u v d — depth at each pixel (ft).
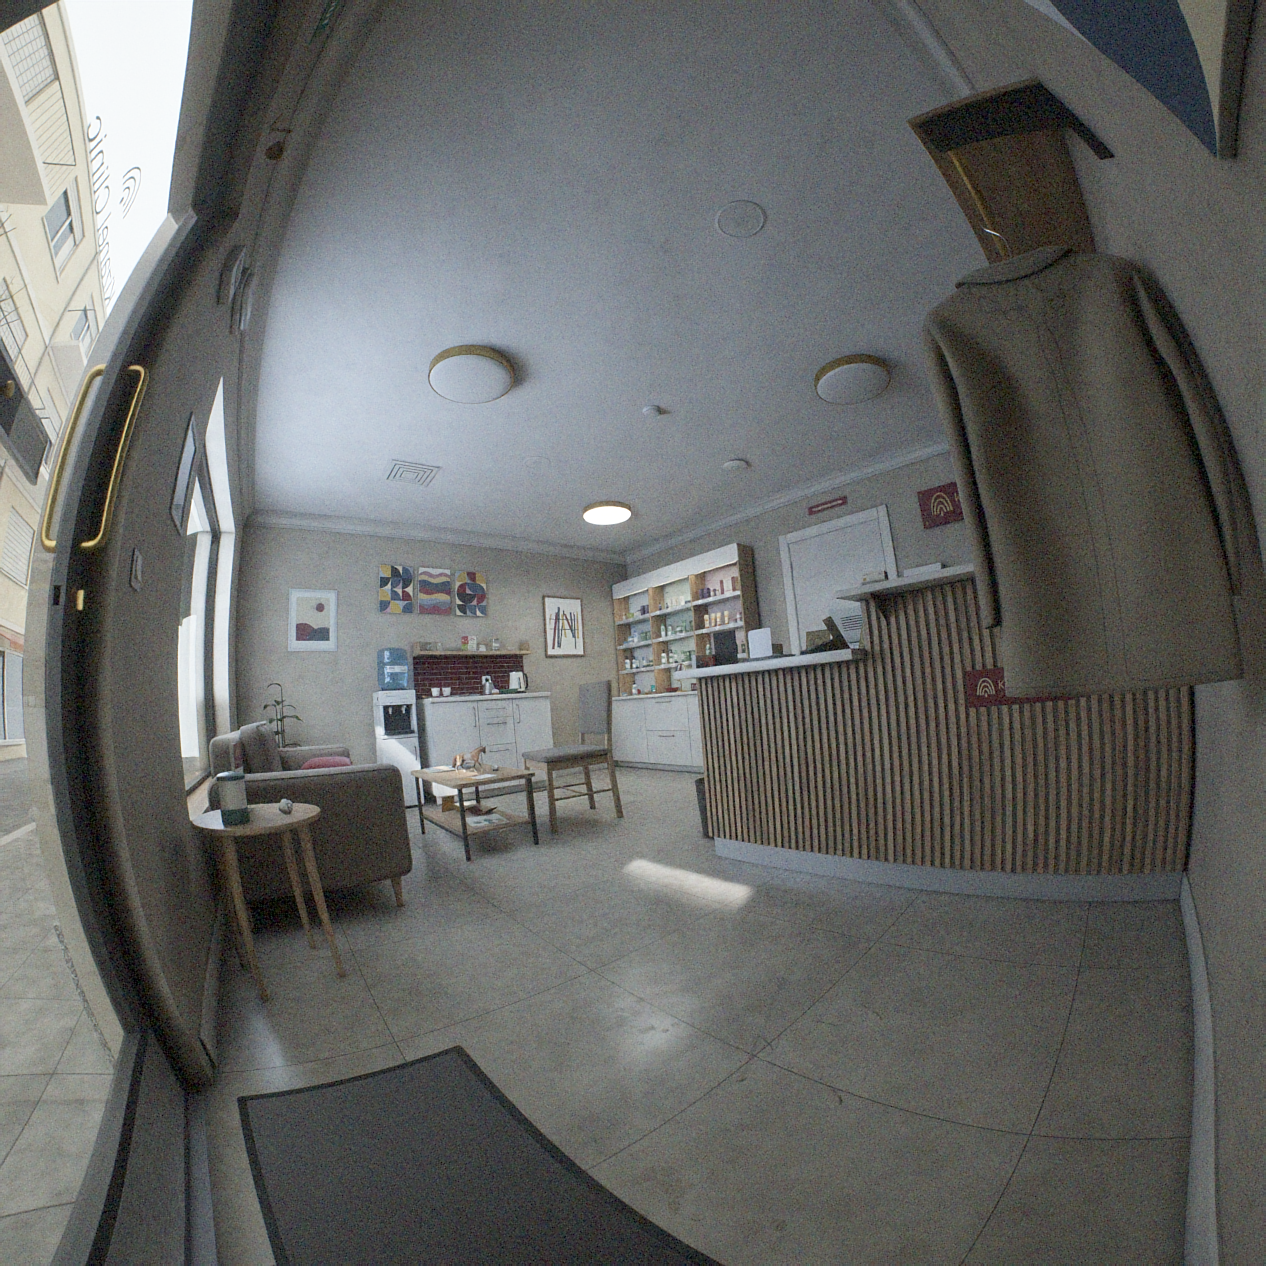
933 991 3.187
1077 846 3.916
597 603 19.004
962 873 4.837
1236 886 1.562
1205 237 0.706
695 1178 1.740
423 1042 2.905
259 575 10.823
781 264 5.738
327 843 5.010
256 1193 0.857
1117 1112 1.231
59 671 1.325
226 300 2.856
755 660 6.633
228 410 5.248
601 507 14.246
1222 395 1.284
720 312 6.766
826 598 13.763
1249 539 1.447
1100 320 1.756
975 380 2.337
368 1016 3.120
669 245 5.332
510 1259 1.050
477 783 7.952
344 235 3.993
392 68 1.968
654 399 9.182
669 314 6.747
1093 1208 0.687
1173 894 3.085
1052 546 2.171
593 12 1.909
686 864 7.214
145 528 2.422
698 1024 3.284
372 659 12.983
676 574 16.939
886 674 5.576
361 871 5.238
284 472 9.235
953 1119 1.803
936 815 5.032
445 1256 0.965
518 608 16.614
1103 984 2.463
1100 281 1.701
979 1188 1.206
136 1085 0.779
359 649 12.739
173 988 1.735
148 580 2.644
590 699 11.181
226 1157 0.994
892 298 6.330
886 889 5.370
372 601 13.142
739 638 15.934
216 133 1.065
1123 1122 1.128
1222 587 1.457
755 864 6.920
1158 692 3.414
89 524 1.623
